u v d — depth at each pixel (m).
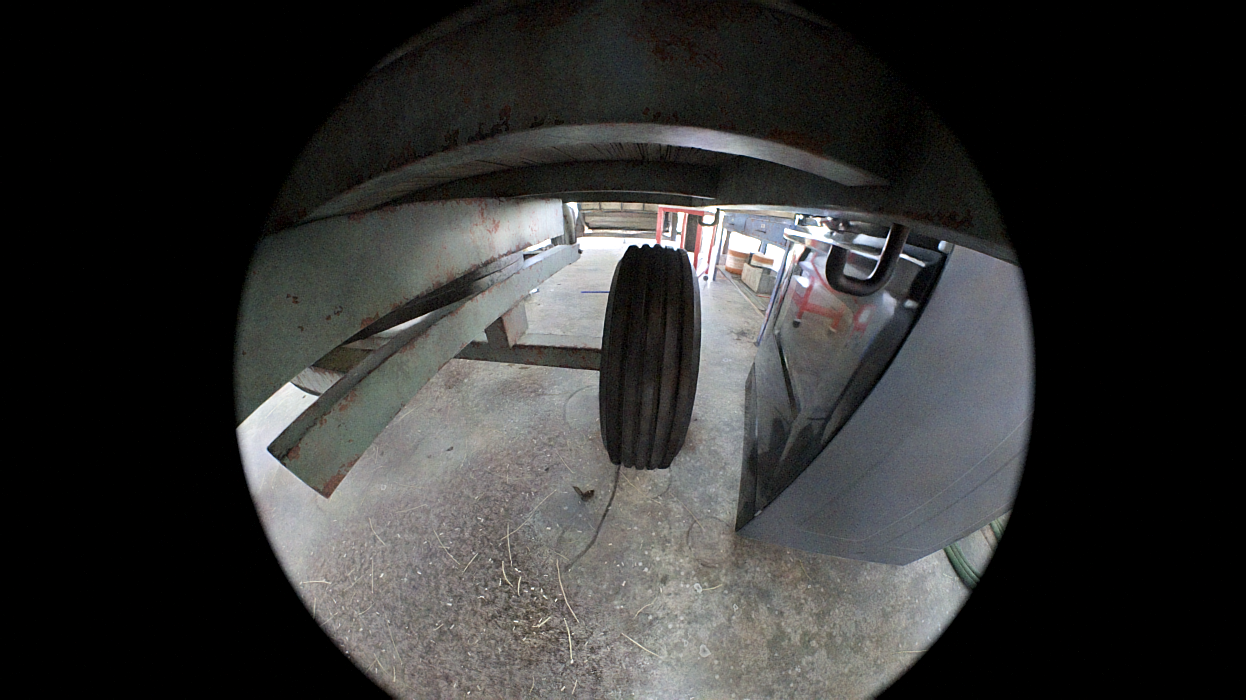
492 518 0.603
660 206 1.707
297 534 0.352
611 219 3.150
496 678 0.285
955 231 0.058
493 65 0.071
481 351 0.724
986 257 0.102
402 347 0.311
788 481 0.403
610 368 0.417
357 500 0.530
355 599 0.308
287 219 0.105
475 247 0.456
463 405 0.965
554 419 0.944
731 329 1.685
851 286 0.133
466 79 0.074
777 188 0.236
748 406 0.942
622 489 0.726
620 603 0.462
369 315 0.242
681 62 0.072
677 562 0.549
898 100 0.055
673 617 0.437
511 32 0.059
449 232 0.369
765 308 1.540
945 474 0.236
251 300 0.085
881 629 0.312
